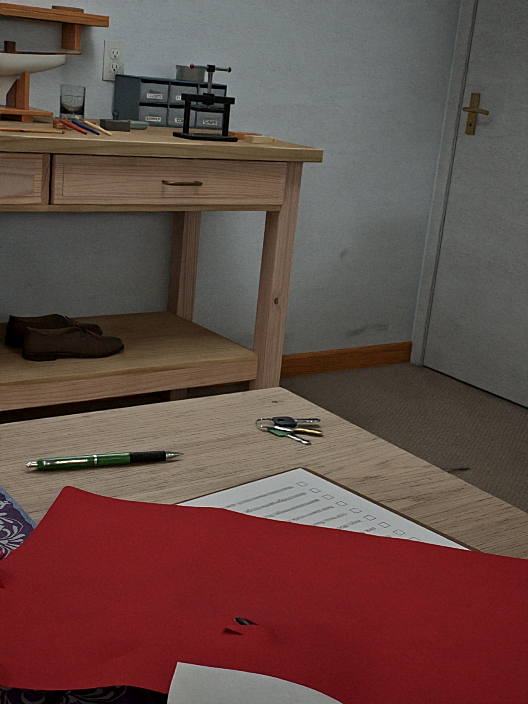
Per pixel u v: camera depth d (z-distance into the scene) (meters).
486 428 3.376
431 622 0.665
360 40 3.488
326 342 3.795
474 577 0.737
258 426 1.013
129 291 3.222
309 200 3.554
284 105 3.375
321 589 0.696
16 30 2.776
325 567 0.728
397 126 3.700
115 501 0.805
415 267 3.965
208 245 3.353
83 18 2.760
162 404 1.049
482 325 3.756
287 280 2.830
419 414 3.448
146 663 0.535
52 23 2.830
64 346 2.645
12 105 2.641
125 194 2.429
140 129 2.748
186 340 2.954
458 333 3.857
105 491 0.828
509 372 3.670
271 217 2.779
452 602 0.696
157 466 0.889
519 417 3.526
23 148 2.220
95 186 2.376
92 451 0.908
